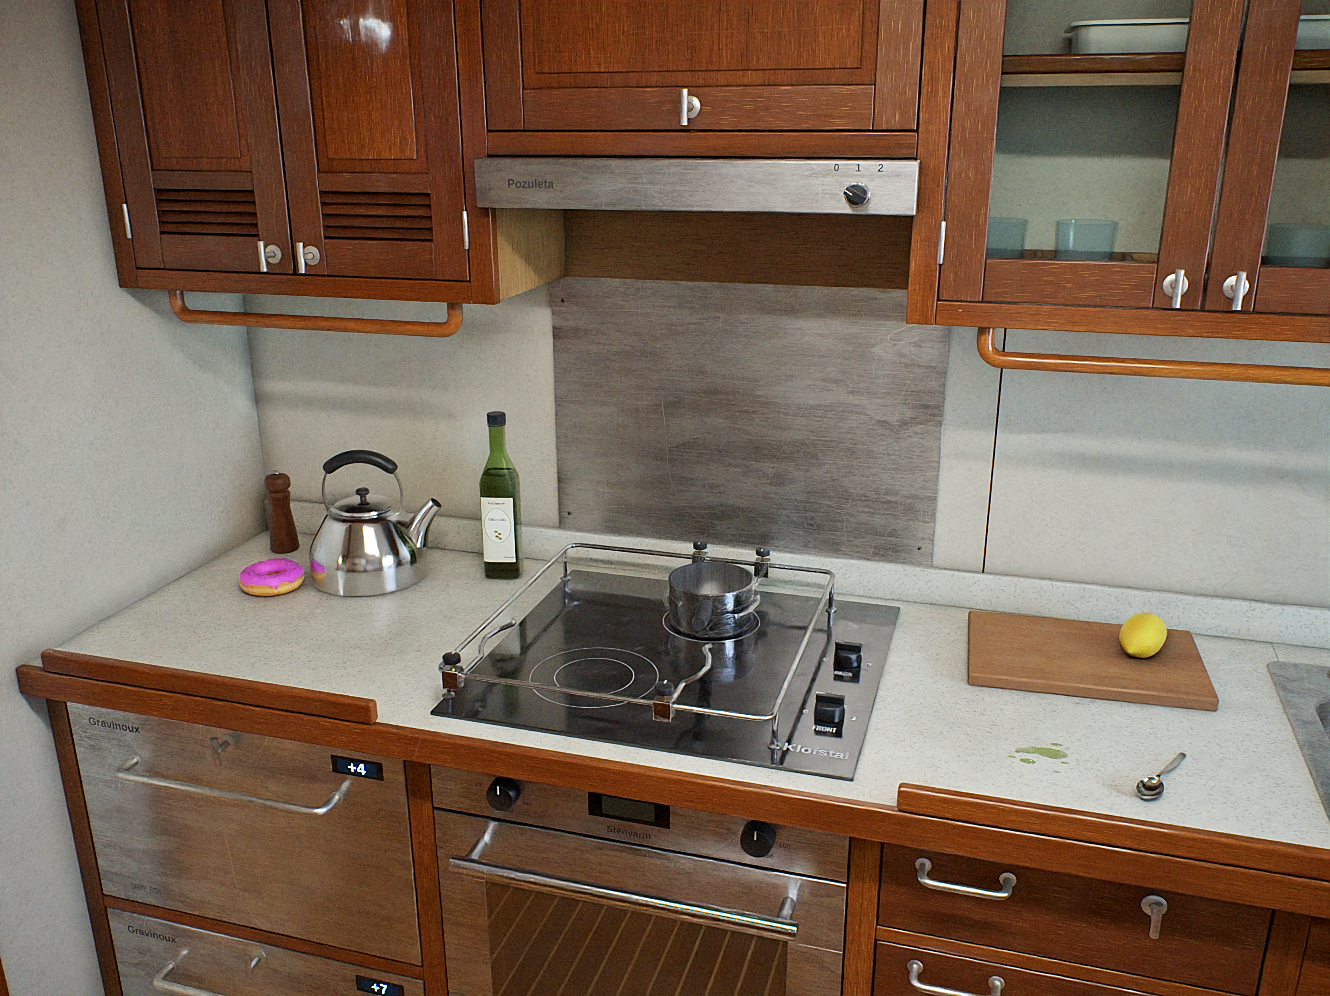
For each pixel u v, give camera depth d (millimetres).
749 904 1465
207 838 1721
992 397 1747
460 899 1608
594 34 1462
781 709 1531
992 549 1821
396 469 1931
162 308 1893
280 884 1705
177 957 1825
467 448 2047
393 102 1570
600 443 1961
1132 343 1665
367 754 1576
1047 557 1799
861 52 1377
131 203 1742
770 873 1441
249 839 1695
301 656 1702
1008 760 1420
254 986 1793
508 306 1938
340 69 1578
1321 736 1464
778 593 1895
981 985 1400
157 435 1908
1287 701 1547
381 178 1607
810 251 1752
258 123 1637
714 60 1428
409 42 1540
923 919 1395
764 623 1786
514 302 1932
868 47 1374
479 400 2010
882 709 1542
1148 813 1312
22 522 1661
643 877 1501
